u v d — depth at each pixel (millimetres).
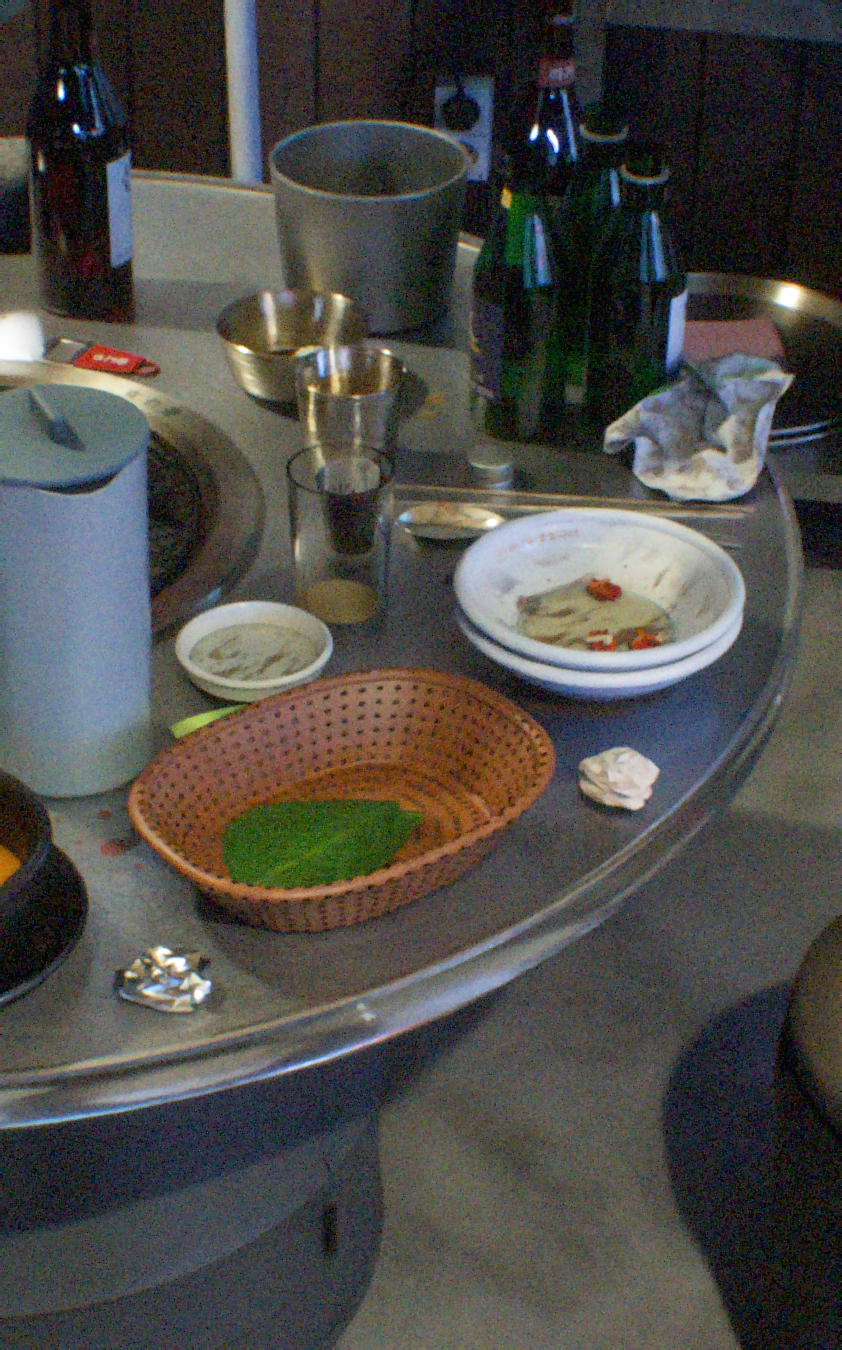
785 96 3073
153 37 3140
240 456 1834
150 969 1391
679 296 1825
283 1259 1956
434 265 1972
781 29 2564
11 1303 1831
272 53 3132
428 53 3105
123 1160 1781
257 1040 1385
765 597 1718
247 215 2154
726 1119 2299
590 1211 2210
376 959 1432
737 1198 2223
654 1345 2091
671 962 2464
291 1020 1386
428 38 3093
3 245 2094
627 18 2581
